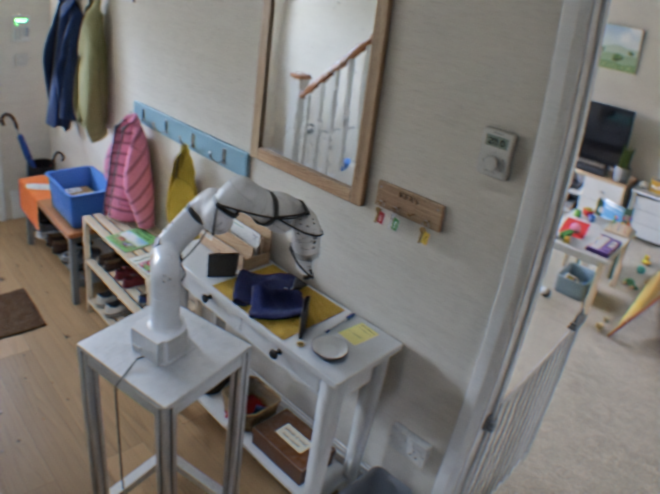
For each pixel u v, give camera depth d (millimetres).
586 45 1114
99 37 2790
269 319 1646
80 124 3093
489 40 1293
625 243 3234
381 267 1649
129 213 2638
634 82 4610
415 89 1479
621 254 3511
